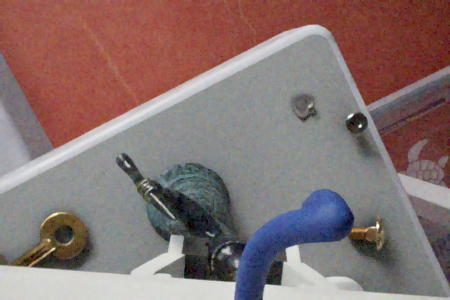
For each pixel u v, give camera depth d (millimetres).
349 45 1159
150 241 408
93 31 1092
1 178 423
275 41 413
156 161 404
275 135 414
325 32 413
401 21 1169
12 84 495
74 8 1084
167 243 410
